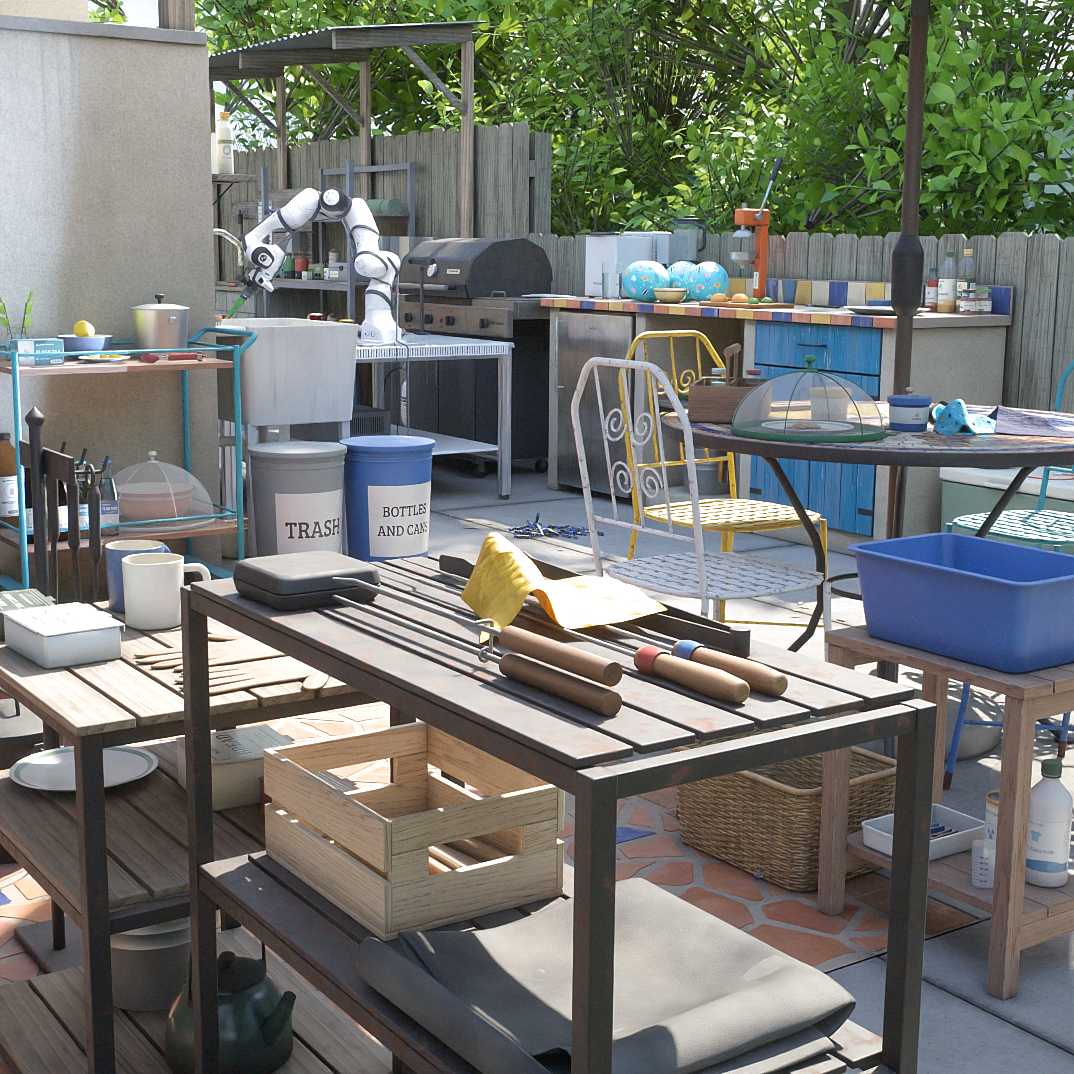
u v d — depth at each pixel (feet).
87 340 15.959
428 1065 4.367
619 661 4.494
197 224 17.162
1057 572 8.602
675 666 4.240
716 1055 4.223
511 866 5.288
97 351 15.274
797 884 9.442
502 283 25.708
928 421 12.386
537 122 41.556
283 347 18.009
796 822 9.329
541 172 28.485
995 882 8.082
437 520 22.154
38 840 6.562
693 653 4.385
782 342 20.438
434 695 4.152
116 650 6.604
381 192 32.688
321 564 5.229
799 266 22.880
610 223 41.849
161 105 16.746
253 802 6.997
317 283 31.838
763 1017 4.338
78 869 6.263
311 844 5.434
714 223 32.413
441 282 25.997
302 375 18.213
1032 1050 7.613
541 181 28.514
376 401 27.016
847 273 22.119
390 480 17.723
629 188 34.829
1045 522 13.611
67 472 7.756
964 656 8.249
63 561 16.901
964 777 11.554
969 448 10.723
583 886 3.648
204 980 5.758
